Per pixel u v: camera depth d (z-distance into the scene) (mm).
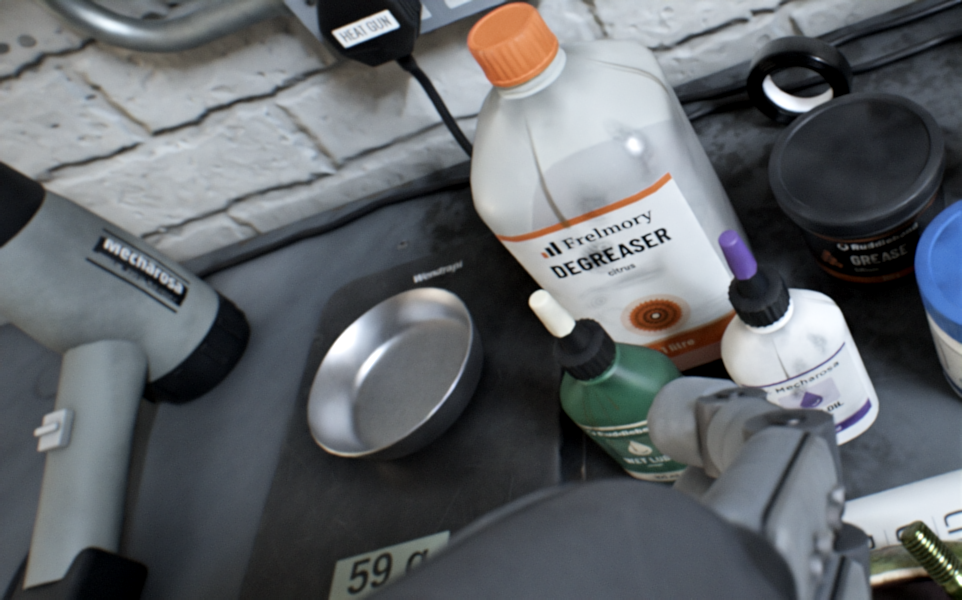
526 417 393
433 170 596
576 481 381
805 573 75
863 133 381
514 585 53
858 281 392
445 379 424
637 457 335
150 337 469
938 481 325
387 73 531
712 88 544
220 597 405
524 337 428
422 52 522
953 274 302
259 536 399
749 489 81
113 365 451
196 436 488
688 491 141
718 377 392
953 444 333
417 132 569
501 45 286
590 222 313
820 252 388
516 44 287
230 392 504
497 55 288
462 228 535
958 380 329
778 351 293
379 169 589
